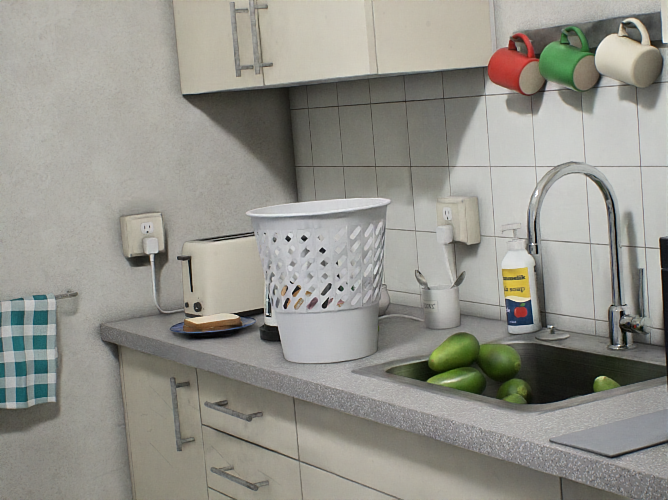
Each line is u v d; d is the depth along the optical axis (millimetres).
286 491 2709
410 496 2312
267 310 2945
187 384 3049
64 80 3303
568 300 2747
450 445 2188
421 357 2605
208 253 3239
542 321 2827
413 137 3145
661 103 2455
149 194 3434
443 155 3052
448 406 2196
